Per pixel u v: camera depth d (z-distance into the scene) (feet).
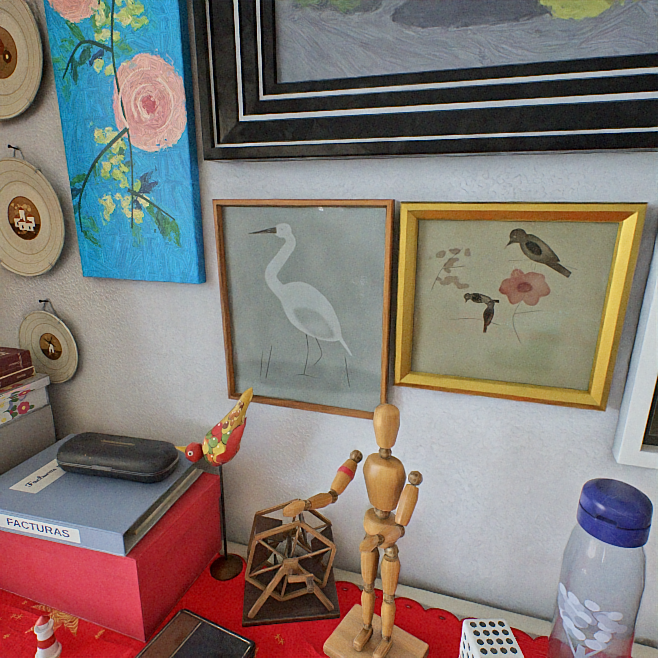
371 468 1.472
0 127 2.158
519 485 1.796
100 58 1.827
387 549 1.538
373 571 1.599
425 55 1.513
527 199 1.547
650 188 1.434
